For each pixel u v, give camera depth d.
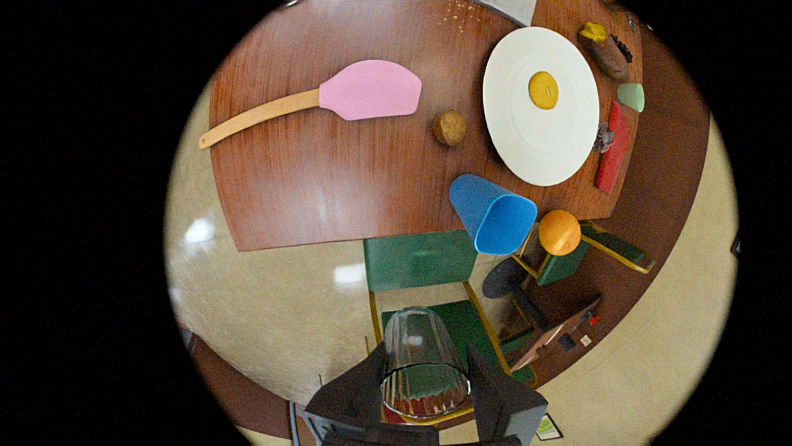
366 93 0.143
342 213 0.214
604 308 1.130
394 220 0.247
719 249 0.291
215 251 0.600
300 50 0.090
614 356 0.965
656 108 0.529
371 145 0.186
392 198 0.230
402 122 0.185
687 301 0.490
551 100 0.205
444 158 0.226
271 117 0.113
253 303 0.904
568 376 1.379
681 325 0.495
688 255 0.519
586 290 1.308
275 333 1.126
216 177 0.106
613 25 0.131
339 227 0.221
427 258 0.674
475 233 0.176
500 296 1.887
